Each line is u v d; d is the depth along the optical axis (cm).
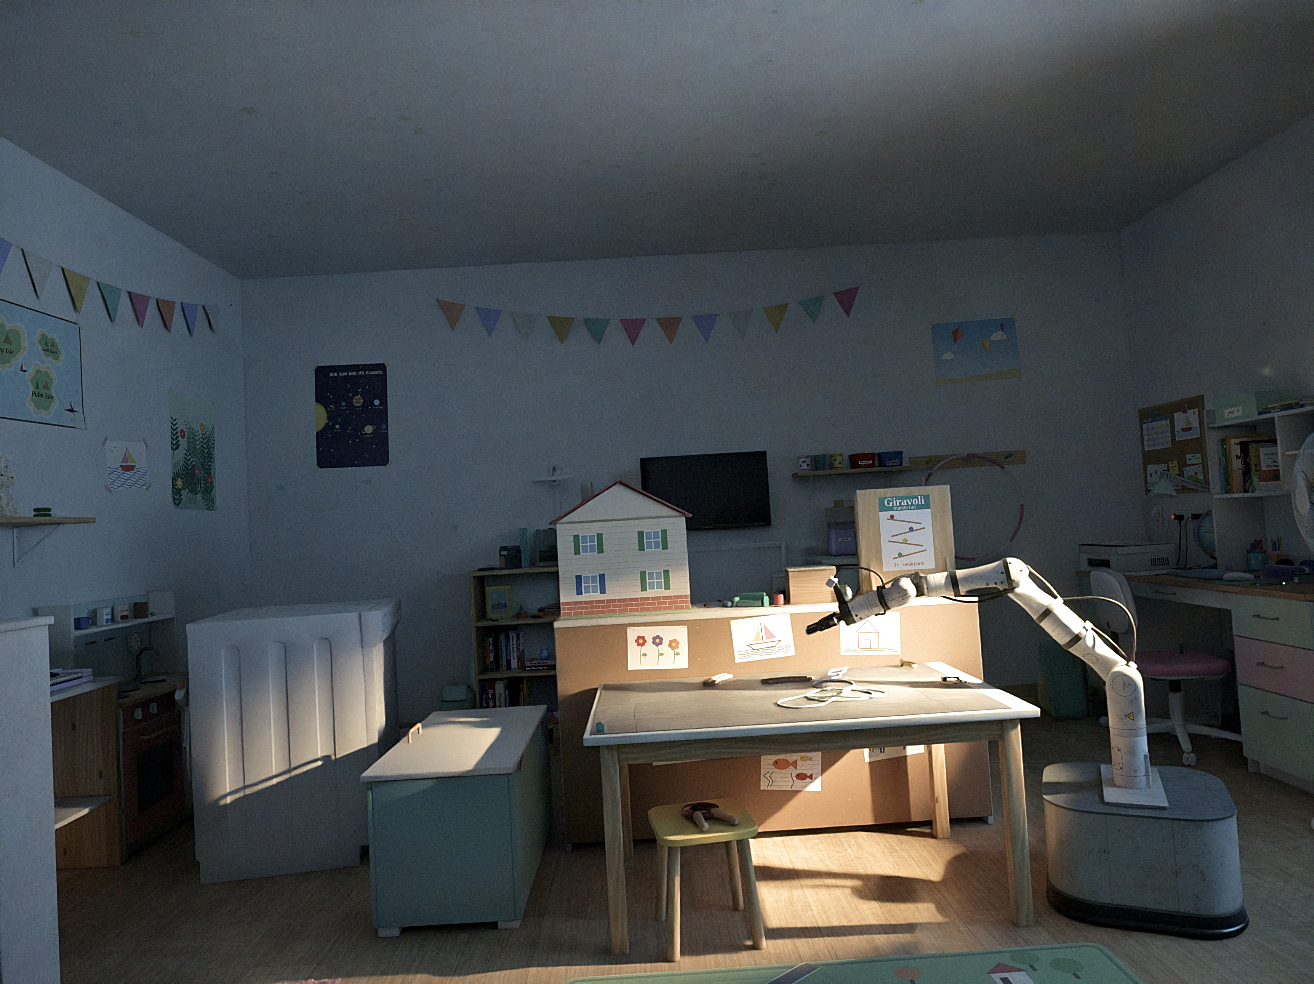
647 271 493.7
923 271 495.2
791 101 318.9
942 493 307.4
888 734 224.2
